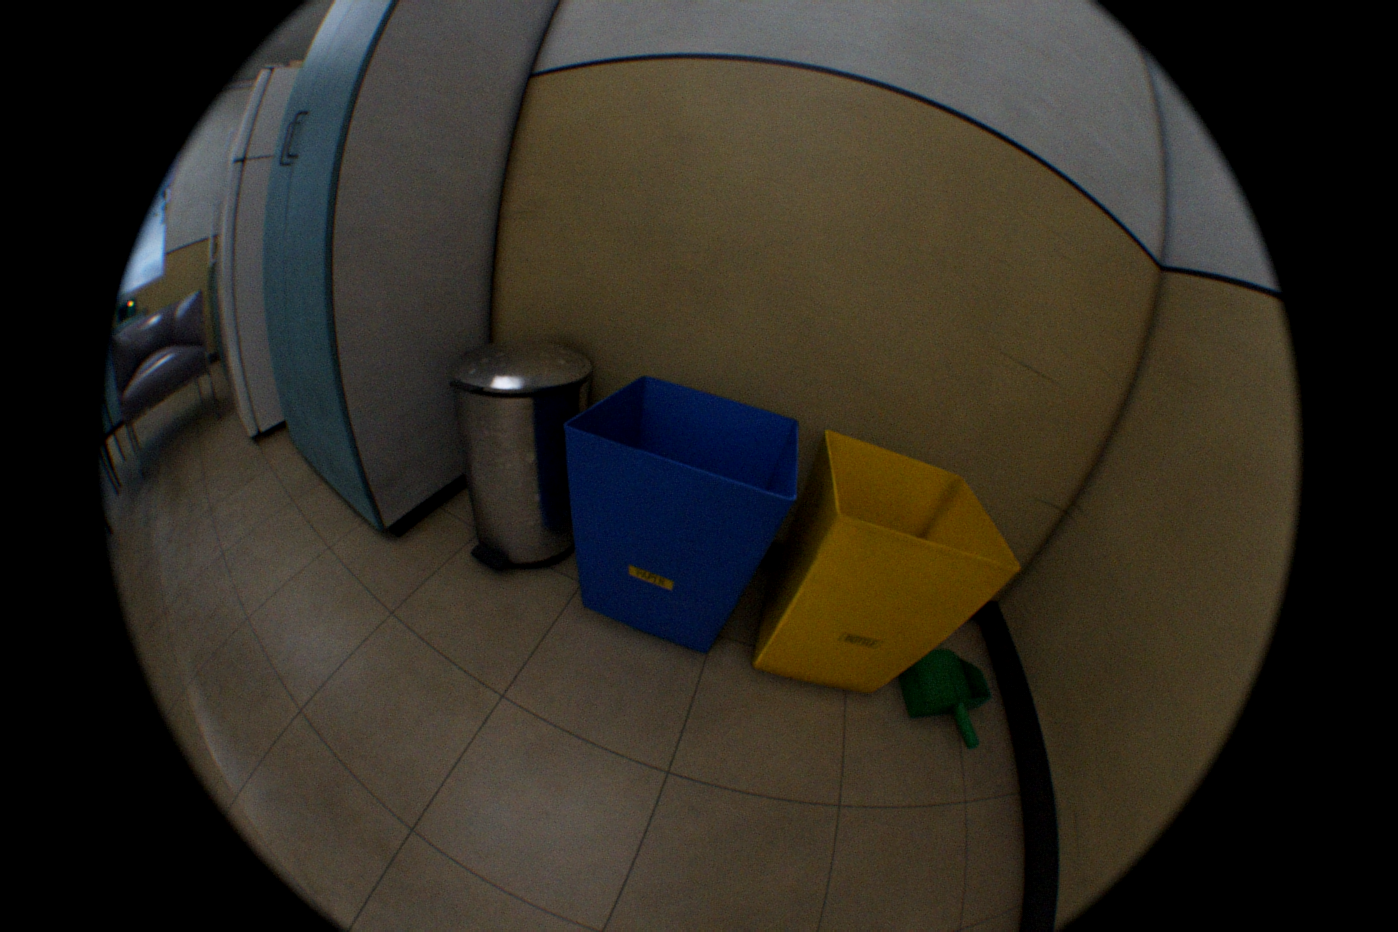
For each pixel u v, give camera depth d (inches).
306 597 17.16
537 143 23.08
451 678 18.64
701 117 19.86
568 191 24.97
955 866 8.66
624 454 18.62
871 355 25.27
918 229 19.91
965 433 25.39
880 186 19.28
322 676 12.95
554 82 19.60
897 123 16.29
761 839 13.48
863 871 10.49
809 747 20.06
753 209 22.70
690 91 18.81
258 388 26.12
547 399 23.10
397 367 22.98
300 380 20.01
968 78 11.69
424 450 28.82
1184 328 9.00
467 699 17.80
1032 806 10.30
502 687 19.66
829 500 19.38
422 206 18.55
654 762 17.85
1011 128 12.65
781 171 20.78
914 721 21.89
